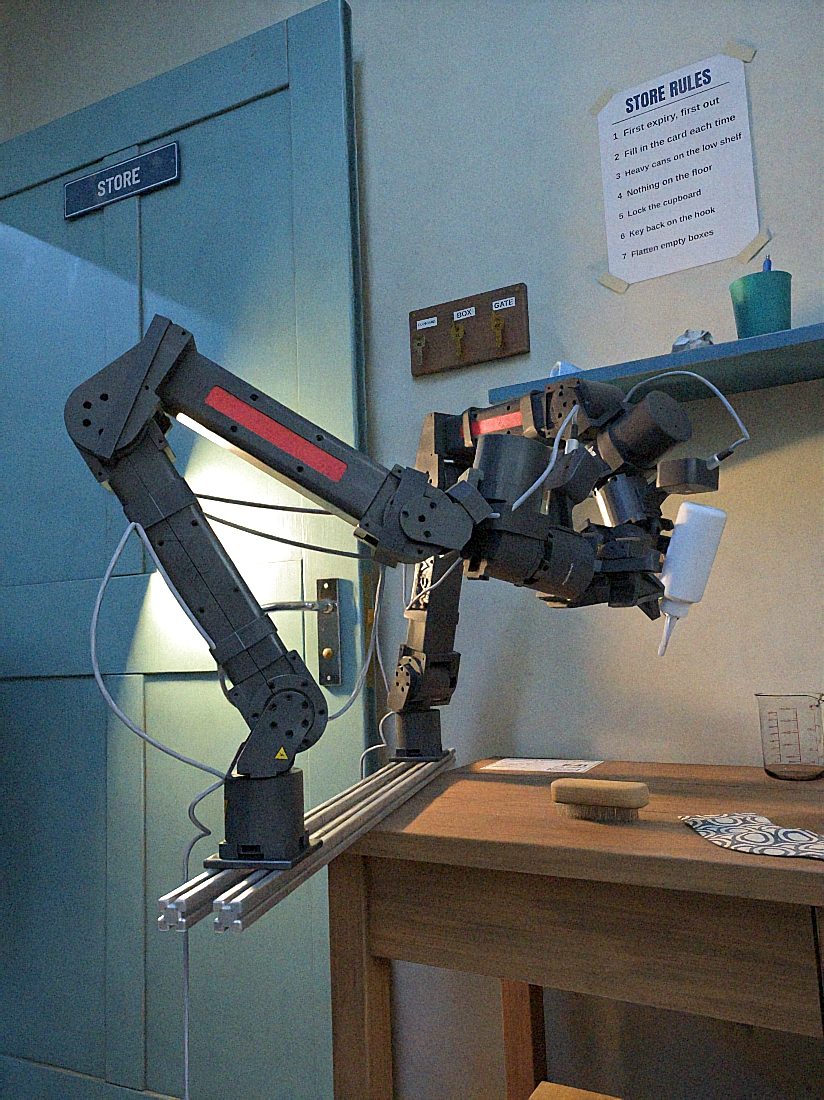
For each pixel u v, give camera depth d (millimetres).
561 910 796
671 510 1241
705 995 729
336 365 1428
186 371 685
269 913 1418
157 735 1557
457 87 1473
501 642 1361
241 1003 1430
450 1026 1360
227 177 1578
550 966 798
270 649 671
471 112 1456
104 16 1959
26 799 1699
